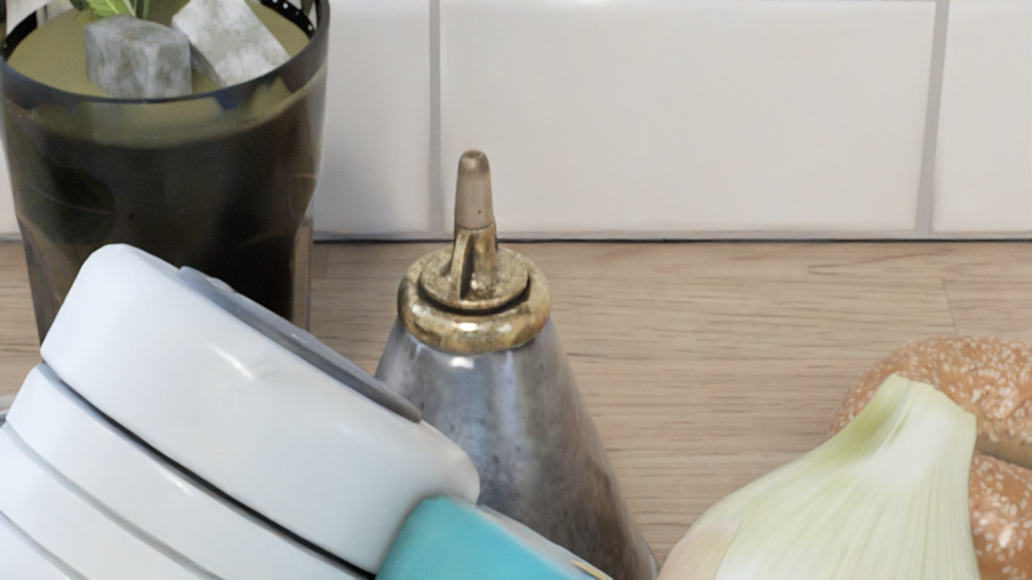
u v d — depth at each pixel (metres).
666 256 0.804
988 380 0.706
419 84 0.782
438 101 0.787
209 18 0.646
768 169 0.797
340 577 0.315
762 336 0.768
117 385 0.313
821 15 0.773
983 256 0.805
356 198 0.801
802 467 0.588
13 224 0.804
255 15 0.649
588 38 0.776
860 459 0.583
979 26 0.774
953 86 0.784
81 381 0.317
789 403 0.740
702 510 0.700
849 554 0.565
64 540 0.311
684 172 0.798
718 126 0.790
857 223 0.807
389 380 0.625
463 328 0.609
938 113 0.790
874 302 0.783
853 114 0.789
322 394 0.311
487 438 0.615
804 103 0.787
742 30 0.775
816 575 0.562
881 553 0.566
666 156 0.795
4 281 0.791
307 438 0.310
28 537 0.315
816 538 0.567
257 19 0.649
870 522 0.570
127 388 0.312
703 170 0.797
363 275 0.794
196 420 0.309
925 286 0.791
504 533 0.311
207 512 0.308
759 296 0.786
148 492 0.309
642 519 0.696
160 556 0.308
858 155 0.796
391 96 0.784
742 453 0.721
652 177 0.798
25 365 0.755
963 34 0.776
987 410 0.704
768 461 0.718
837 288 0.789
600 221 0.805
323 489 0.311
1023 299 0.785
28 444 0.319
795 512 0.573
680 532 0.692
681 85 0.784
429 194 0.802
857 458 0.584
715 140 0.793
